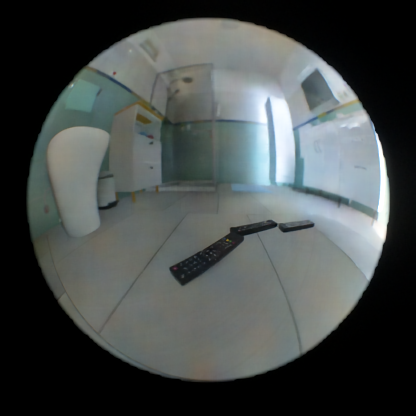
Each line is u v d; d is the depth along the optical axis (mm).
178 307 124
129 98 658
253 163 1912
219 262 242
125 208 615
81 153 179
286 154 1490
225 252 250
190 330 83
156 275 189
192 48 665
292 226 341
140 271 190
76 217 215
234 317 105
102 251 212
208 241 331
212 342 62
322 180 726
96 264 157
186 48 645
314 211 523
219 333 78
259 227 365
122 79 407
